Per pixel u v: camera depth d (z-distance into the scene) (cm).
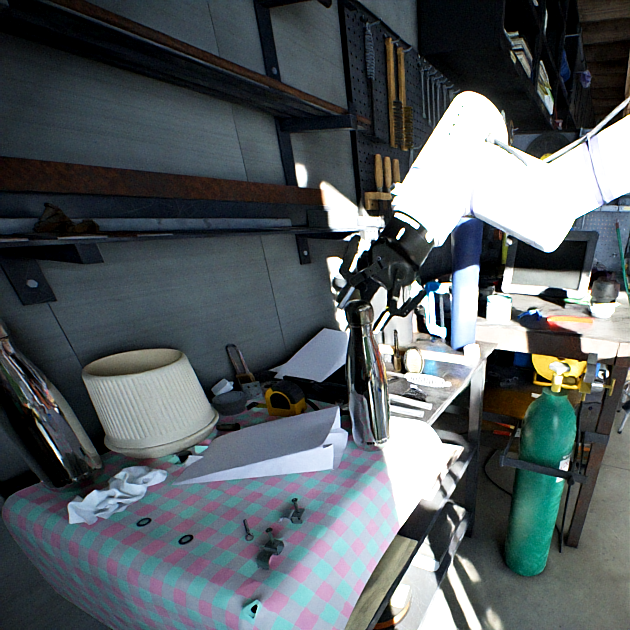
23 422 46.6
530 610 132.7
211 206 71.2
